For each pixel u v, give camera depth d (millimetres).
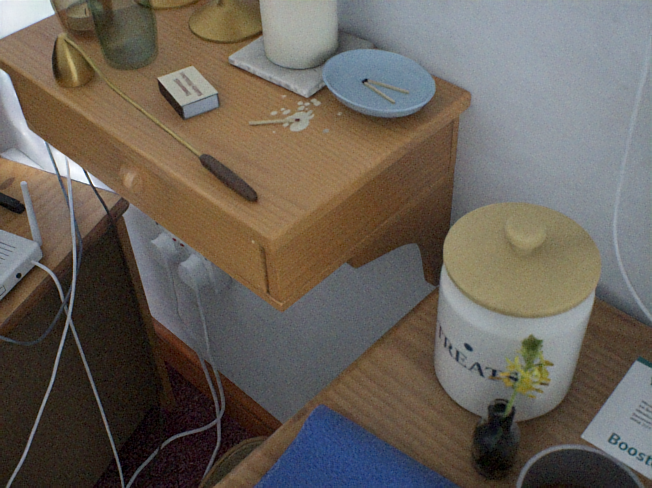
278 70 771
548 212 624
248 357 1478
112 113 750
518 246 576
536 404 635
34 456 1303
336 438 618
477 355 606
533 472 516
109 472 1595
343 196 671
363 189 712
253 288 722
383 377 688
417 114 728
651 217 684
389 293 1032
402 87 746
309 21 737
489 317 581
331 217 695
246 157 696
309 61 764
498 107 738
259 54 793
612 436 638
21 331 1190
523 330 576
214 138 717
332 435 620
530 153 741
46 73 803
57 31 859
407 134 708
